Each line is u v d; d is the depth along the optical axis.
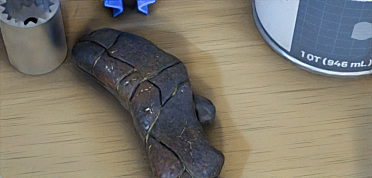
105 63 0.473
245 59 0.504
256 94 0.489
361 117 0.481
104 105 0.484
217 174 0.445
